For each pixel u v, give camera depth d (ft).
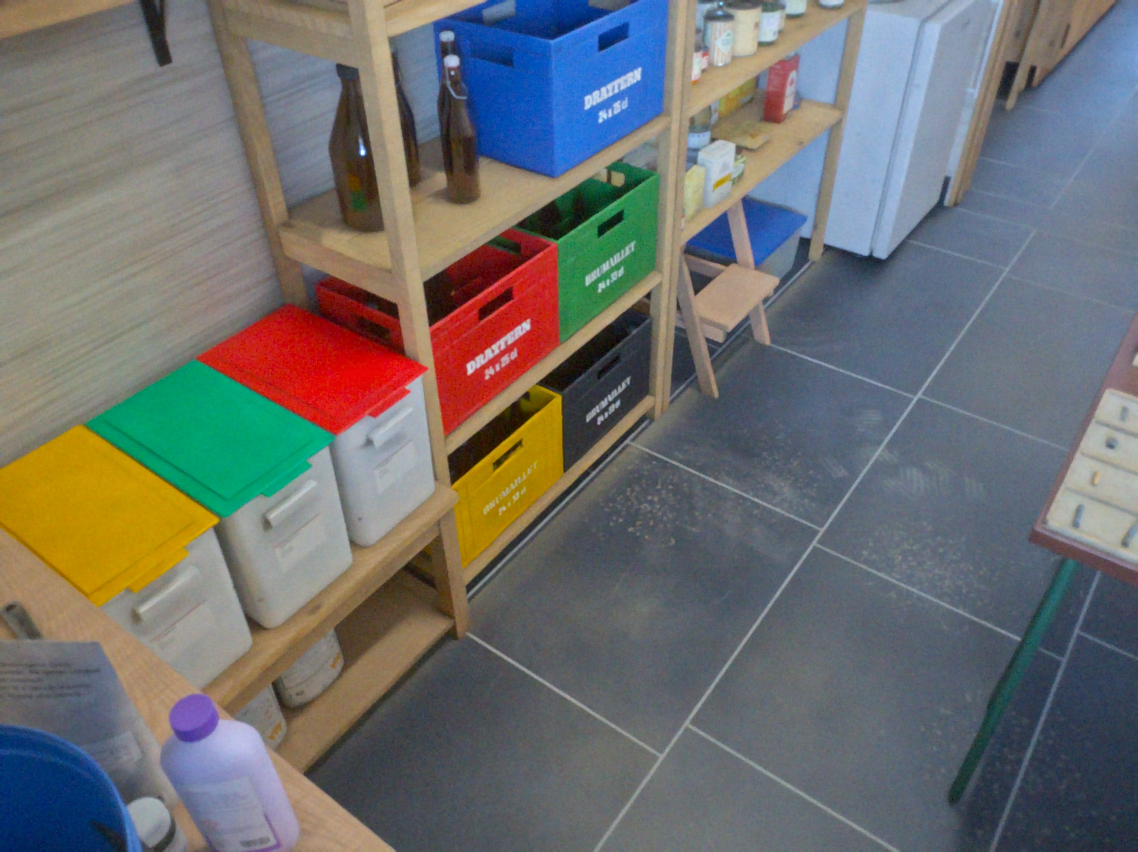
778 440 8.504
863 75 9.671
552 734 6.250
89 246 4.831
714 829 5.727
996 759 6.046
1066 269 10.692
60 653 2.416
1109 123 13.859
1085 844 5.610
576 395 7.395
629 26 6.032
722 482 8.093
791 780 5.963
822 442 8.470
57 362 4.932
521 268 6.075
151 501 4.552
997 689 6.066
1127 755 6.049
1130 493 4.392
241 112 5.171
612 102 6.205
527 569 7.374
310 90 5.594
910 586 7.163
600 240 6.765
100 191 4.766
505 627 6.941
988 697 6.400
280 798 2.619
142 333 5.288
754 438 8.532
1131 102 14.452
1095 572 7.233
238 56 4.972
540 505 7.507
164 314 5.359
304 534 5.045
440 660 6.726
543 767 6.067
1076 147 13.226
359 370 5.348
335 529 5.259
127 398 5.206
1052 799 5.831
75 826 2.330
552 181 6.007
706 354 8.779
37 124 4.388
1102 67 15.642
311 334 5.641
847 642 6.775
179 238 5.248
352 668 6.378
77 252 4.790
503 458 7.422
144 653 3.341
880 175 10.152
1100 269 10.677
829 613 6.980
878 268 10.793
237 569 4.875
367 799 5.922
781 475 8.146
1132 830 5.670
